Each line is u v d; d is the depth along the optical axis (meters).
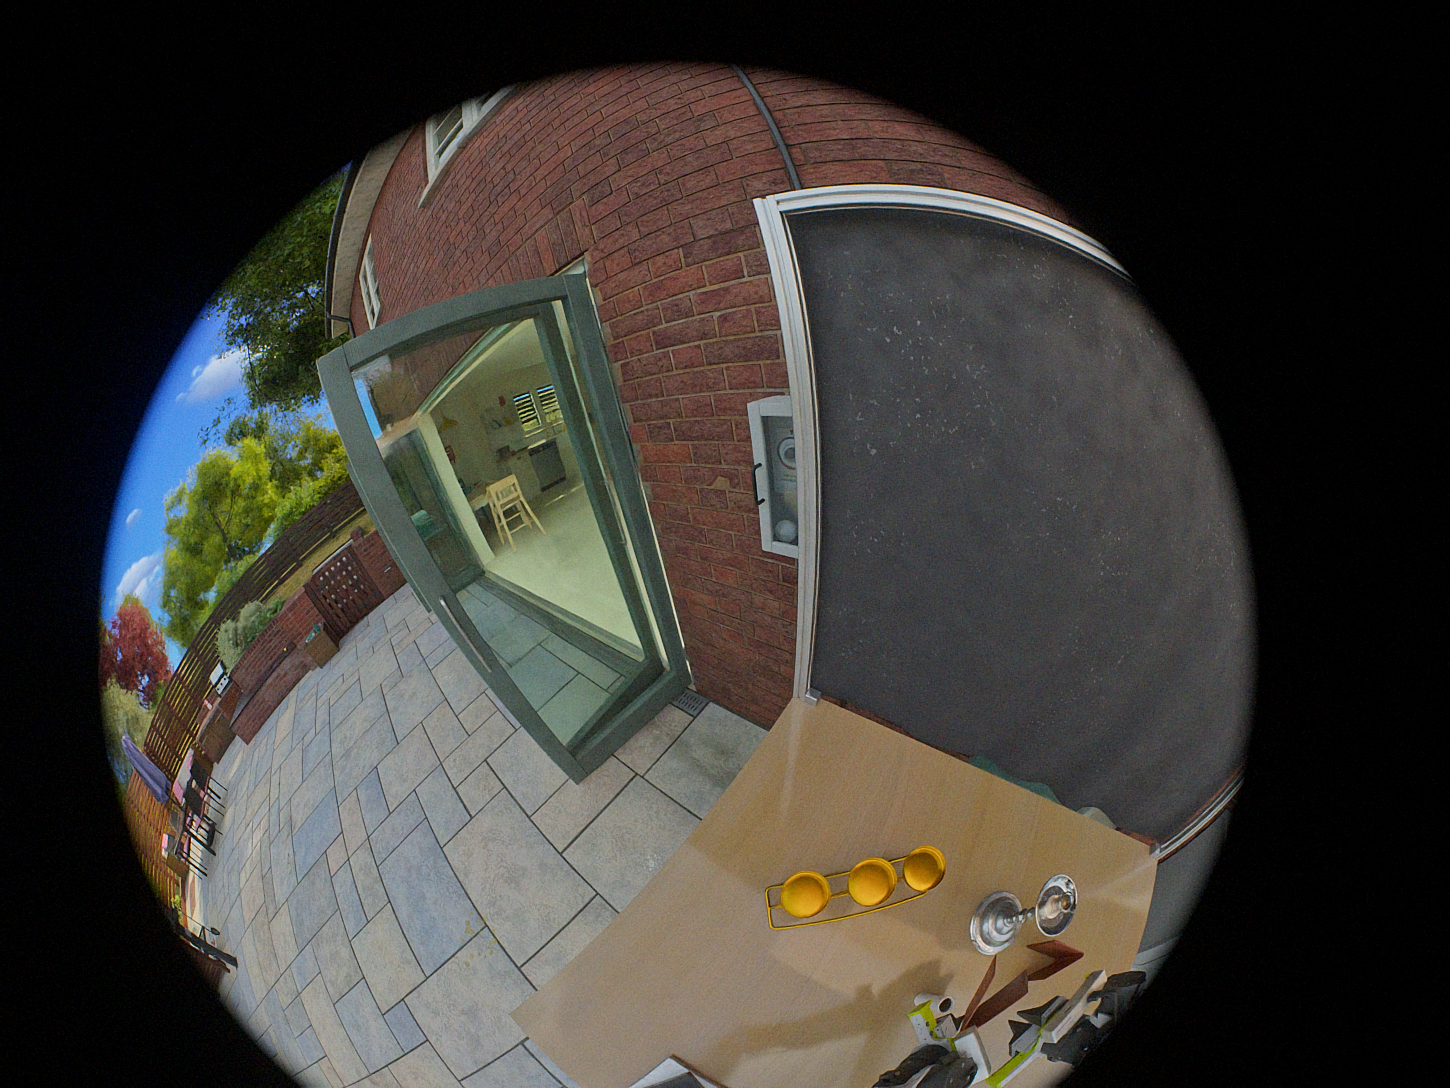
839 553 0.537
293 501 6.192
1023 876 0.355
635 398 0.973
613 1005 0.393
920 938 0.369
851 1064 0.230
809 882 0.434
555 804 1.661
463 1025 0.759
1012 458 0.262
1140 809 0.213
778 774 0.681
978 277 0.135
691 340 0.723
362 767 2.025
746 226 0.400
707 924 0.493
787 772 0.679
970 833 0.469
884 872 0.393
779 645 1.324
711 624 1.524
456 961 1.029
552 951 1.101
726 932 0.476
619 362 0.903
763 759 0.713
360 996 0.701
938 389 0.281
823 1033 0.296
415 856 1.473
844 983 0.357
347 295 1.516
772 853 0.567
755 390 0.738
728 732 1.799
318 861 1.379
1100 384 0.100
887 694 0.668
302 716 2.744
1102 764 0.303
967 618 0.439
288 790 1.903
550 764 1.847
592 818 1.579
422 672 2.747
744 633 1.414
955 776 0.562
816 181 0.223
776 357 0.638
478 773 1.869
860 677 0.696
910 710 0.637
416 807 1.726
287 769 2.118
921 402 0.307
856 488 0.448
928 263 0.163
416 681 2.670
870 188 0.100
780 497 0.882
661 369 0.841
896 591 0.518
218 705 2.536
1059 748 0.390
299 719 2.716
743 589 1.262
